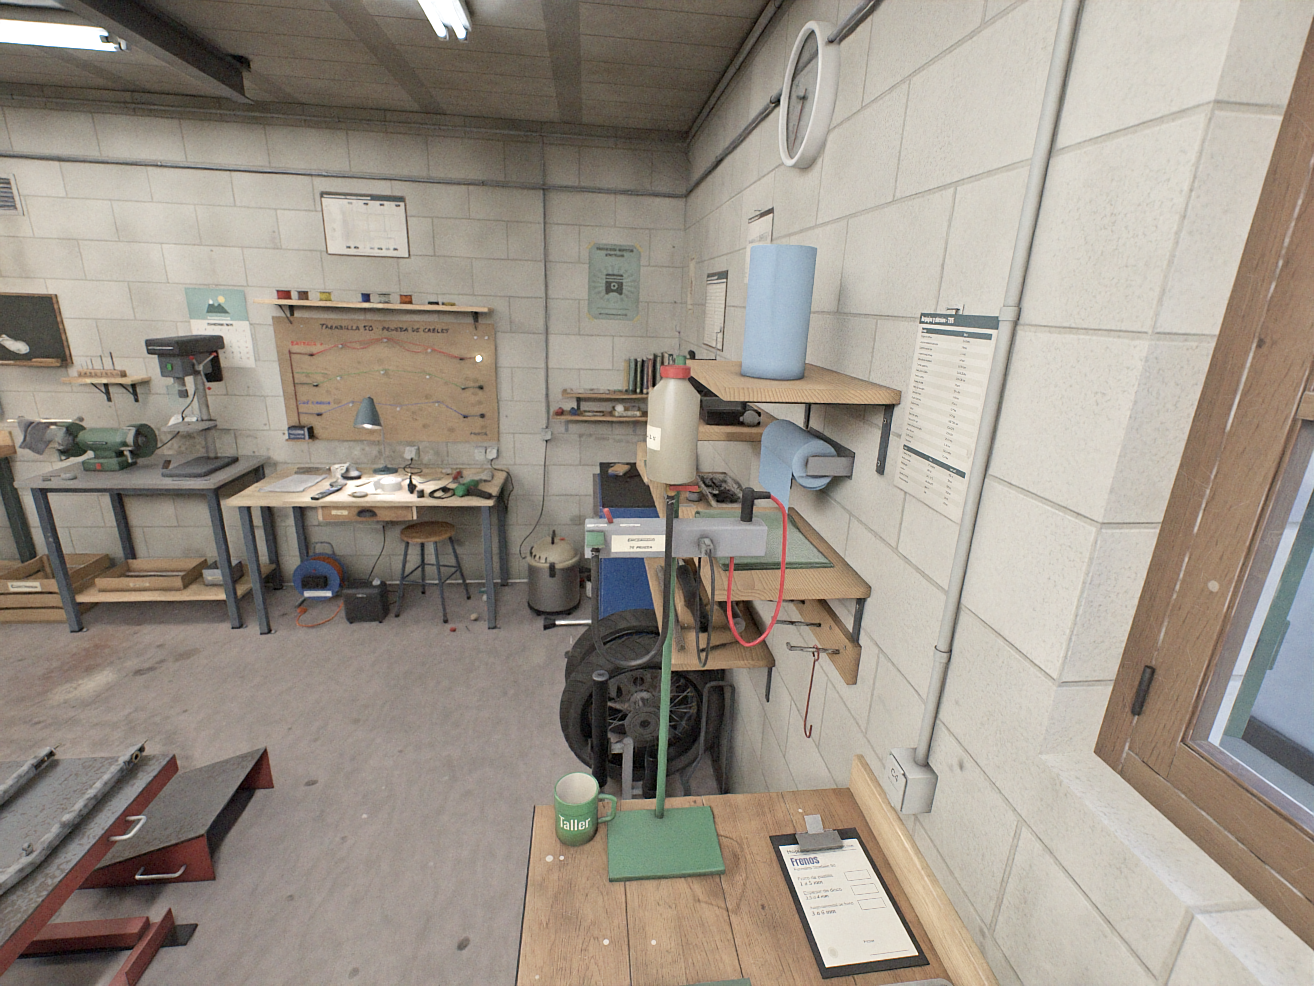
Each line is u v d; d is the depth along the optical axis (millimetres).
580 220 3439
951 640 920
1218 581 606
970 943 870
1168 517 661
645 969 896
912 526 1045
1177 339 608
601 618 2434
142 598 3296
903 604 1074
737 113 2277
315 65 2568
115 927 1734
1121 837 638
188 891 1908
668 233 3511
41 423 3365
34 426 3344
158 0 2027
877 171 1174
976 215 874
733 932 955
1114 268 645
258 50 2427
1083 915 684
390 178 3248
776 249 1100
